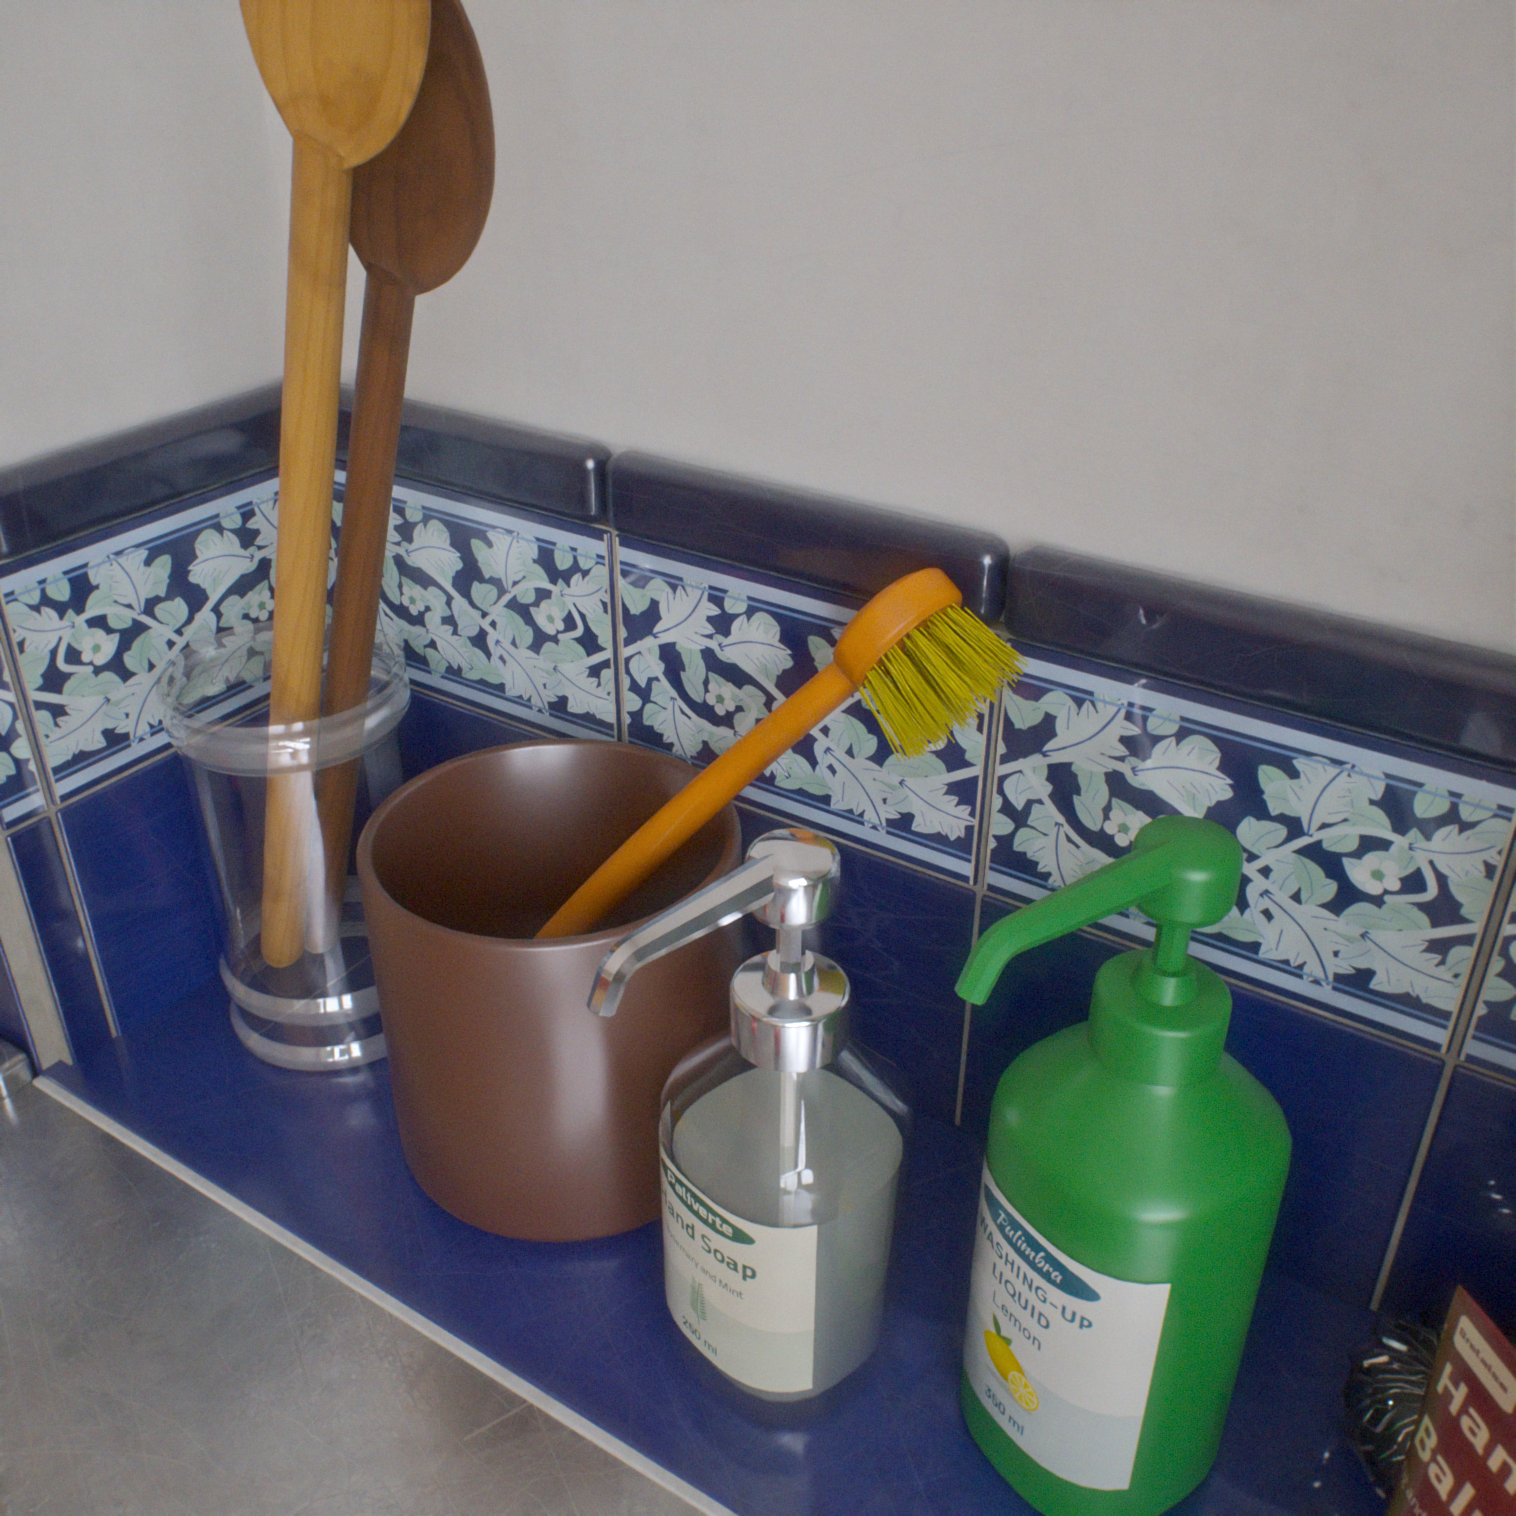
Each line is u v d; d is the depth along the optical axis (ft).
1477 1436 1.066
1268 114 1.181
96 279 1.671
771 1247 1.335
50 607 1.707
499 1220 1.644
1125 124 1.245
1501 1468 1.045
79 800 1.817
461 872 1.808
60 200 1.611
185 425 1.766
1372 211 1.169
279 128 1.787
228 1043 1.959
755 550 1.588
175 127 1.698
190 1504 1.416
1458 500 1.224
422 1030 1.549
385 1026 1.637
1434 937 1.369
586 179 1.571
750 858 1.258
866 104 1.363
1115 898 1.086
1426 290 1.172
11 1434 1.480
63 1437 1.477
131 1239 1.691
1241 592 1.341
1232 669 1.342
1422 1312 1.489
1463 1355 1.079
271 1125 1.831
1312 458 1.276
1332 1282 1.604
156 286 1.735
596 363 1.669
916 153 1.357
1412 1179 1.500
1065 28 1.239
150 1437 1.477
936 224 1.375
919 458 1.490
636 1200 1.646
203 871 2.009
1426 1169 1.480
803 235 1.456
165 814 1.928
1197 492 1.345
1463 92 1.102
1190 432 1.325
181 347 1.785
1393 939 1.393
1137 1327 1.224
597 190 1.569
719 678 1.728
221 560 1.887
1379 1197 1.523
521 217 1.640
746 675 1.703
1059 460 1.407
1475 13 1.077
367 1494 1.425
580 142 1.555
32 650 1.703
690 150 1.486
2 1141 1.821
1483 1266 1.491
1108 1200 1.178
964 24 1.284
